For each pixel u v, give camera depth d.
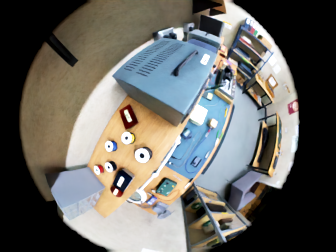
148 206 0.527
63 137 0.156
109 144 0.292
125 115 0.322
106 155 0.315
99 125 0.329
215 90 0.682
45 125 0.071
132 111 0.321
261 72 0.666
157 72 0.179
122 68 0.204
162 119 0.320
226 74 0.568
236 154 1.233
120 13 0.067
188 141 0.658
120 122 0.342
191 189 1.105
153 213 0.494
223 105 0.681
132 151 0.306
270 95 0.619
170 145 0.294
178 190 0.557
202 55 0.182
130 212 0.424
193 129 0.675
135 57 0.211
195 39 0.326
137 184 0.269
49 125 0.088
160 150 0.294
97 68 0.180
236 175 1.080
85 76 0.159
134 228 0.226
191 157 0.621
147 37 0.234
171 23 0.230
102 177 0.289
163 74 0.175
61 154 0.148
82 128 0.240
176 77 0.169
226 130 1.411
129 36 0.177
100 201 0.245
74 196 0.087
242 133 1.313
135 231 0.190
